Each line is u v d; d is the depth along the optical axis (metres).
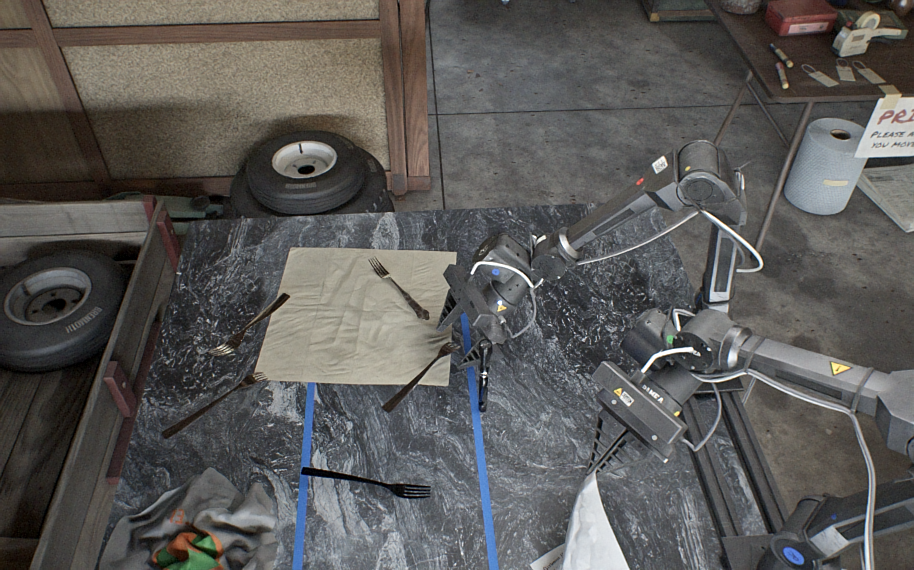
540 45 4.127
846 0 2.775
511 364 1.381
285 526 1.155
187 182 3.083
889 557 2.064
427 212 1.690
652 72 3.921
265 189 2.555
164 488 1.201
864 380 0.785
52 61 2.683
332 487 1.203
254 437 1.269
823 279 2.833
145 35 2.637
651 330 0.961
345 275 1.545
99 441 1.681
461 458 1.241
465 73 3.913
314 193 2.538
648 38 4.185
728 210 1.061
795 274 2.852
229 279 1.538
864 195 3.193
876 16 2.458
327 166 2.720
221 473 1.220
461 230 1.646
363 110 2.917
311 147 2.747
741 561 1.079
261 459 1.239
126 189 3.089
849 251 2.944
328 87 2.840
